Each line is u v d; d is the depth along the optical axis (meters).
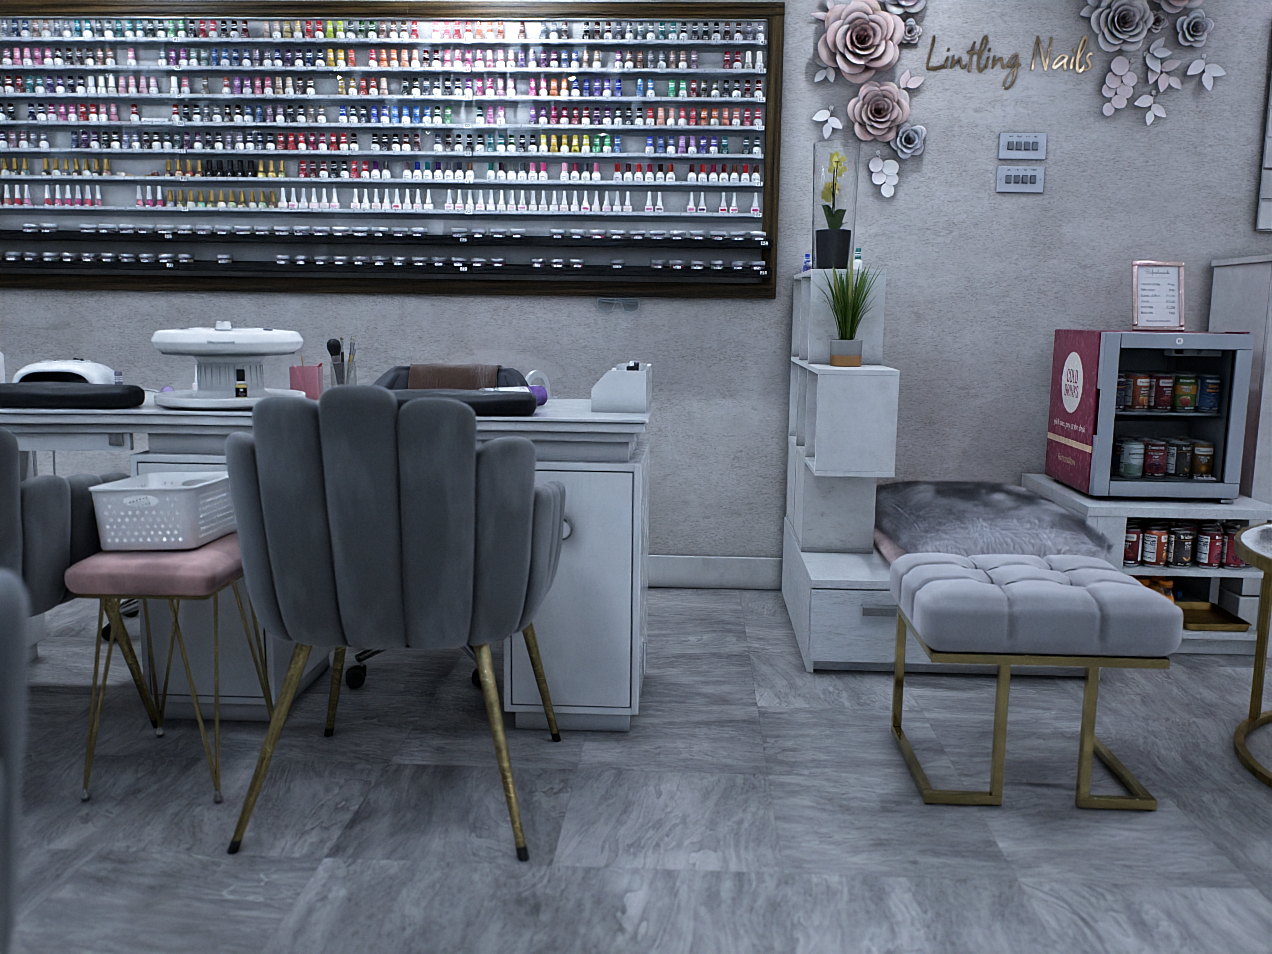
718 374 3.800
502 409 2.409
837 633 2.970
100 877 1.884
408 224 3.755
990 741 2.542
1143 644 2.116
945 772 2.366
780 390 3.800
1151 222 3.662
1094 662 2.149
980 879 1.919
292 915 1.775
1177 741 2.557
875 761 2.419
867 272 3.102
